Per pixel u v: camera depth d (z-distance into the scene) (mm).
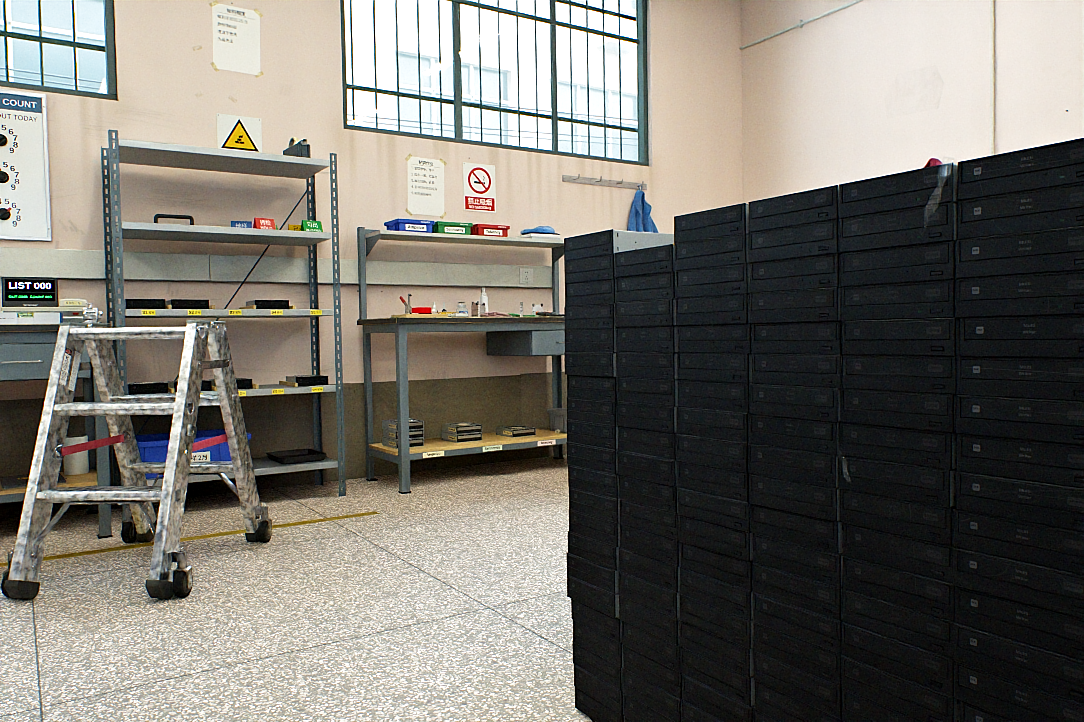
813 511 1060
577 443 1507
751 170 5529
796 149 5208
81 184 3476
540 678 1699
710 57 5413
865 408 992
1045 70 3950
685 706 1284
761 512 1138
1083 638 796
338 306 3670
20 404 3370
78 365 2519
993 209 856
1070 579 802
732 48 5520
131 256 3543
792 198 1072
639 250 1339
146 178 3610
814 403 1052
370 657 1827
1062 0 3876
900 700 965
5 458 3346
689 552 1264
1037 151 818
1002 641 860
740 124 5575
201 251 3739
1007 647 856
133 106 3577
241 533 3019
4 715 1574
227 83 3784
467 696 1621
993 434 862
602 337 1427
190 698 1634
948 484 908
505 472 4256
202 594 2302
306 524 3147
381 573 2476
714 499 1210
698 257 1223
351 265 4074
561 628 1986
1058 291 802
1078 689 799
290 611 2145
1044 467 821
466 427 4094
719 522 1203
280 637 1959
